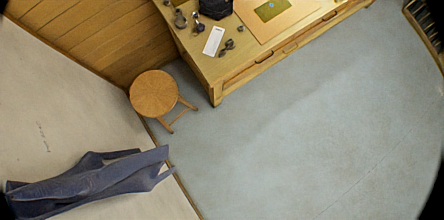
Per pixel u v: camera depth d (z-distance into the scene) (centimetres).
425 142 171.9
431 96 181.4
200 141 172.6
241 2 96.8
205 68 90.6
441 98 181.1
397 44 192.4
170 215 108.7
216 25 94.9
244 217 160.6
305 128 175.0
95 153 71.8
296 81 183.4
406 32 195.8
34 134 52.1
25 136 48.3
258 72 167.1
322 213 160.8
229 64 91.0
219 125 175.3
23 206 33.5
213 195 164.0
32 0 67.9
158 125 175.1
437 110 178.4
